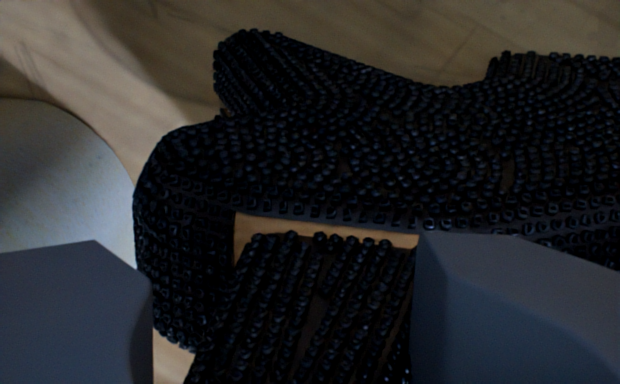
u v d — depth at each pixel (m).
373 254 0.173
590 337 0.101
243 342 0.150
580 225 0.180
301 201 0.180
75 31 0.264
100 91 0.269
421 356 0.141
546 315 0.107
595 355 0.098
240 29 0.254
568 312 0.108
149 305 0.114
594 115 0.207
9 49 0.270
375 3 0.244
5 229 0.220
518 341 0.111
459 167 0.190
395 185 0.183
